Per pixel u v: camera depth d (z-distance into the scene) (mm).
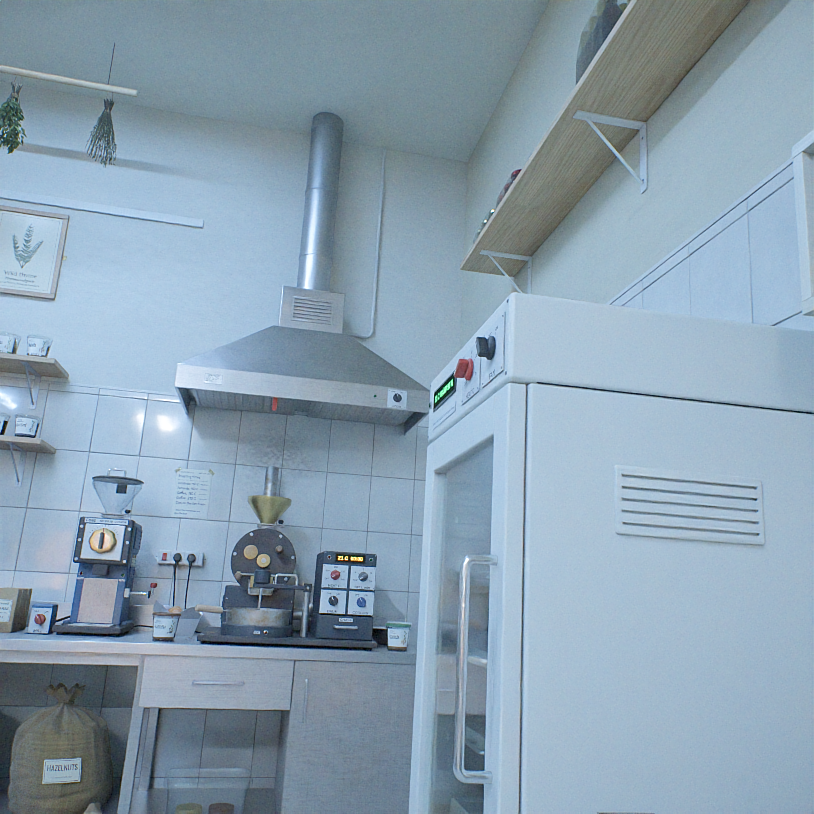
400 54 3149
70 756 2528
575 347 1041
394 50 3128
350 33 3049
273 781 3063
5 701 2940
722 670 978
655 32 1629
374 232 3697
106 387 3275
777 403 1085
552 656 938
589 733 926
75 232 3402
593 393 1031
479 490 1430
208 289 3465
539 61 2869
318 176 3471
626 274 1949
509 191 2303
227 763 3044
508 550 959
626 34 1639
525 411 1008
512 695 919
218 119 3664
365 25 3002
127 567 2862
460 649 943
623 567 983
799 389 1097
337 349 3134
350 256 3643
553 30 2744
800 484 1063
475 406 1173
